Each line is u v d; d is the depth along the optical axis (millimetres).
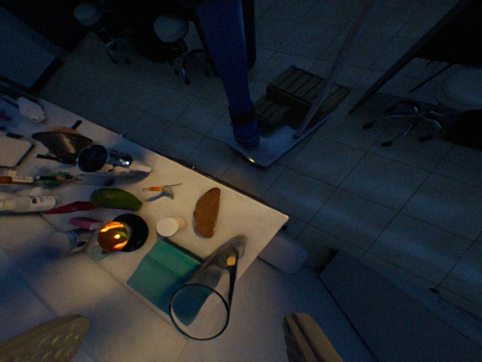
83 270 328
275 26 1436
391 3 1244
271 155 954
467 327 416
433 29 664
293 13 1420
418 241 945
